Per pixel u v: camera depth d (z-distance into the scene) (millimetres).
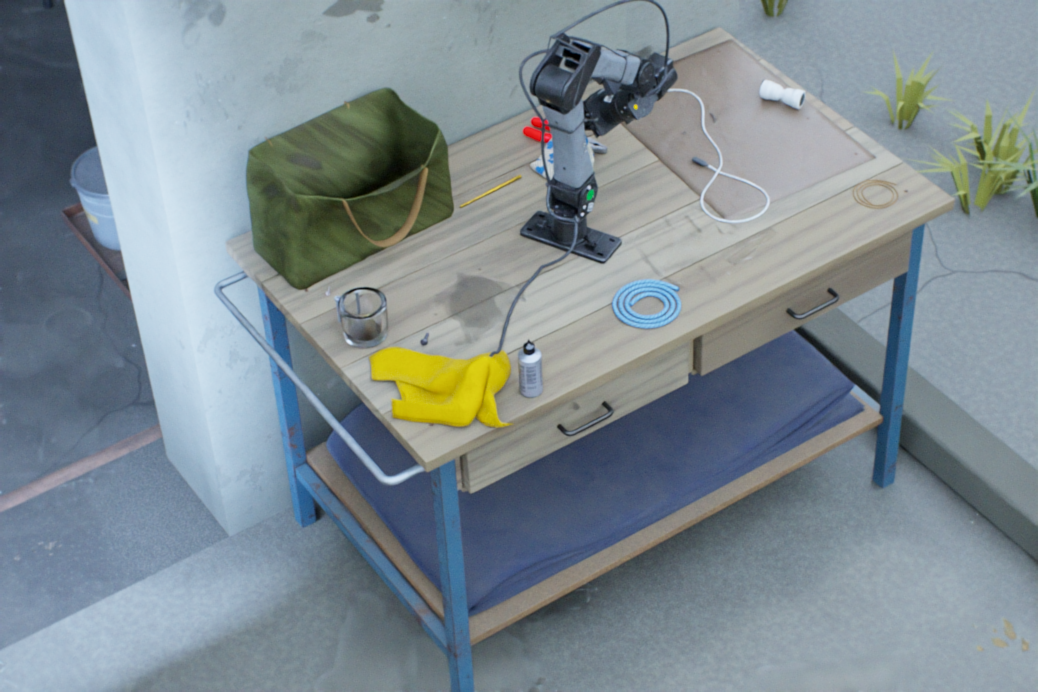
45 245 5380
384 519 4322
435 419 3717
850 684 4274
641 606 4439
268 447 4536
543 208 4153
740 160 4240
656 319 3892
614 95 4087
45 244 5383
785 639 4362
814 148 4257
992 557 4506
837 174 4196
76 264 5321
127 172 4113
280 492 4640
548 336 3880
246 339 4315
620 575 4503
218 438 4432
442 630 4167
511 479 4360
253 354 4351
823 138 4281
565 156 3925
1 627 4466
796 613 4411
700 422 4481
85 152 5333
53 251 5361
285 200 3877
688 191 4175
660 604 4441
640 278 3990
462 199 4183
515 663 4341
